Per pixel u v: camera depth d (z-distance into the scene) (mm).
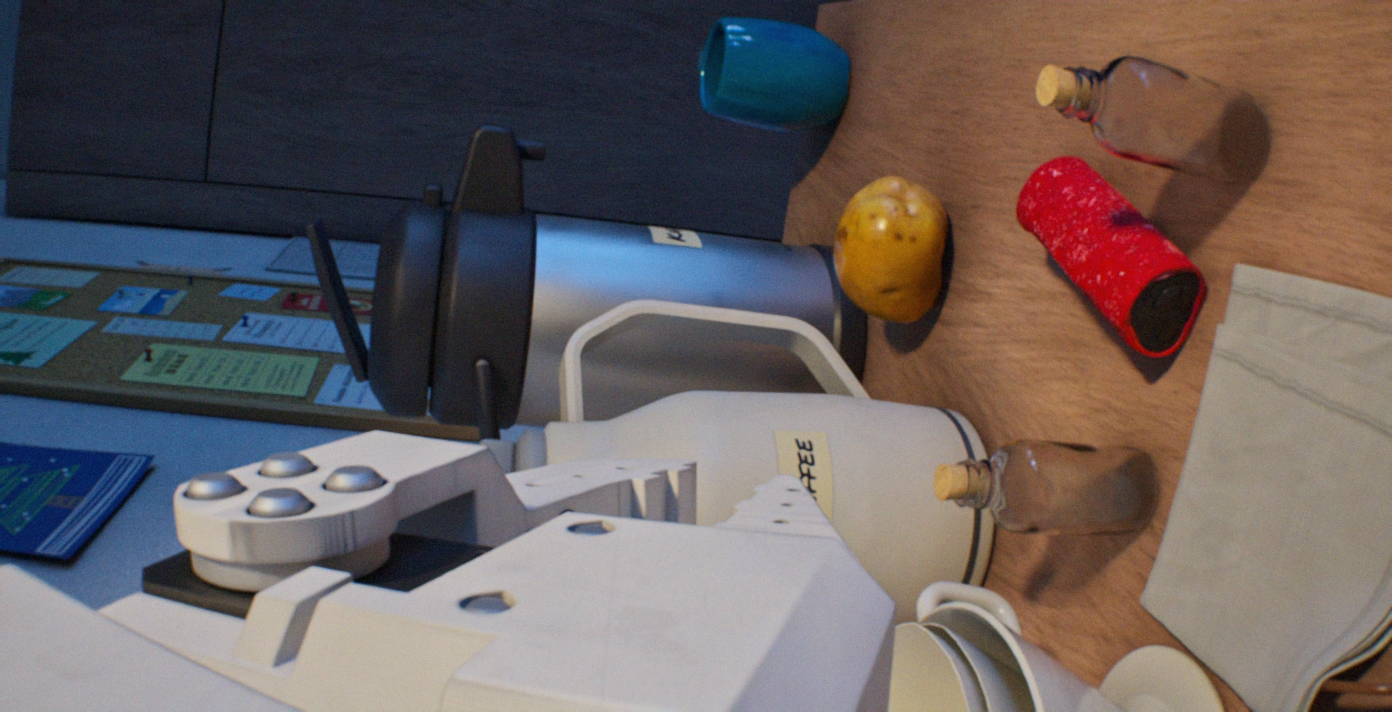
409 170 1986
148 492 813
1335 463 309
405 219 711
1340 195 318
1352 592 291
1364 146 306
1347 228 315
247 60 1868
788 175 2120
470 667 68
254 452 939
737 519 128
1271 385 347
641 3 1974
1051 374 512
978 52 610
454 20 1921
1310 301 331
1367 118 303
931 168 668
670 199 2092
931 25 677
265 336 1267
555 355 711
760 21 806
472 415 733
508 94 1980
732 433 536
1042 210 460
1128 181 455
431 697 71
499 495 118
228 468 892
